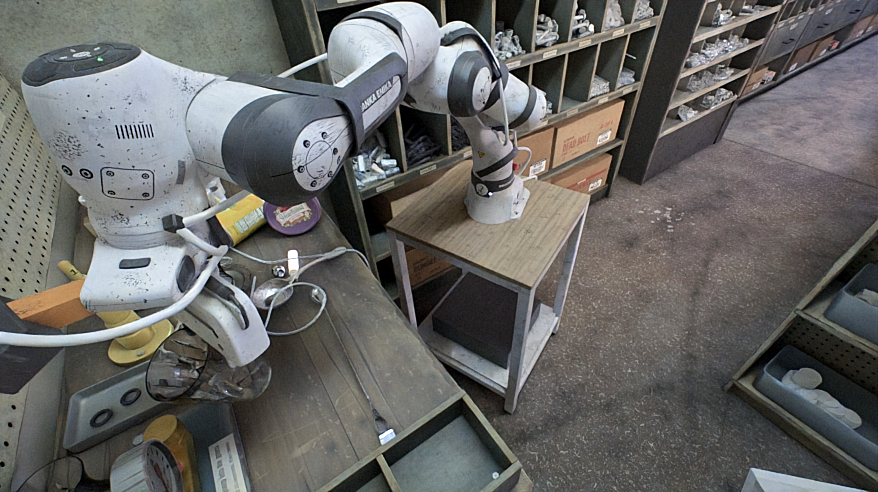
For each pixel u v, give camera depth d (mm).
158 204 321
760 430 1352
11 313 296
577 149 1991
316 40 989
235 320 362
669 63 2038
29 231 689
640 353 1593
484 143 999
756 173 2515
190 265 342
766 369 1394
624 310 1760
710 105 2507
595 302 1803
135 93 282
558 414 1426
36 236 702
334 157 358
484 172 1044
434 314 1493
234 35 1143
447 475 472
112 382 588
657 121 2217
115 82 272
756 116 3106
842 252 1958
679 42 1960
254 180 318
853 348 1245
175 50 1087
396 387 570
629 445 1334
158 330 657
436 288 1898
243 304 355
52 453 536
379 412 543
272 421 541
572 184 2136
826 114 3056
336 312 681
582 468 1288
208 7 1078
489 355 1417
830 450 1228
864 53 3959
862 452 1169
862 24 3871
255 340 385
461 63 607
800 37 3111
